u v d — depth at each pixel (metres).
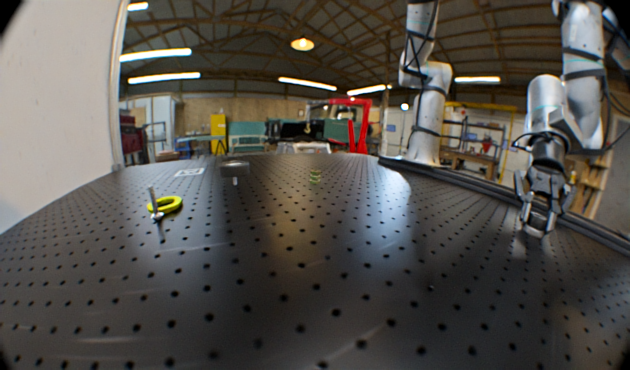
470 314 0.083
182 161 0.611
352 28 4.775
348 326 0.088
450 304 0.095
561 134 0.134
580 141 0.108
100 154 0.372
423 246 0.167
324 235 0.185
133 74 4.117
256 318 0.090
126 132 1.176
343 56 6.814
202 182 0.344
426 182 0.462
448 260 0.142
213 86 6.121
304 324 0.089
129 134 1.246
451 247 0.162
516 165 3.614
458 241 0.173
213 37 4.995
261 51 6.422
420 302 0.101
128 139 1.198
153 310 0.076
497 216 0.245
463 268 0.129
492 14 1.712
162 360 0.051
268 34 6.087
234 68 6.106
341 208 0.255
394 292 0.112
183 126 5.941
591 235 0.122
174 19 2.196
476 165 4.914
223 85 6.303
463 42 3.167
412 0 0.316
